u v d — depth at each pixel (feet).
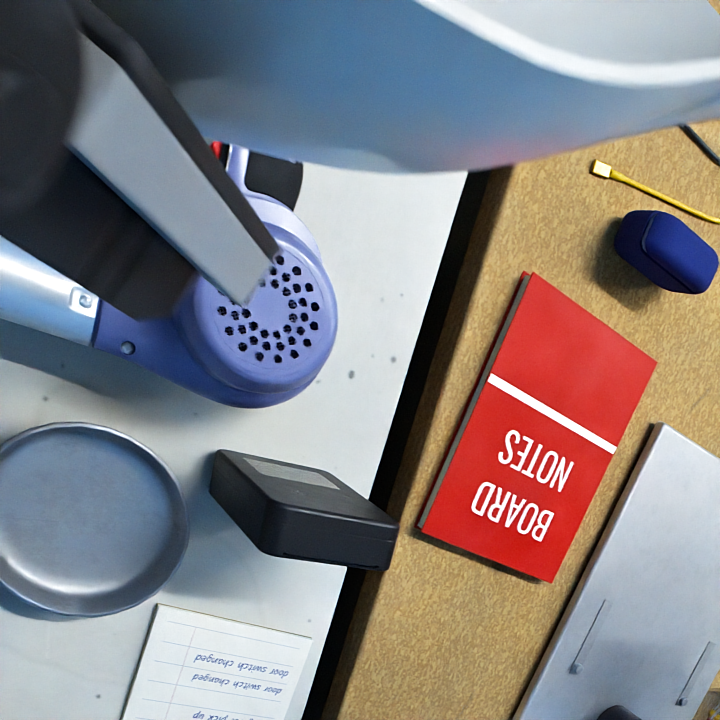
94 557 1.437
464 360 1.633
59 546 1.400
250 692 1.724
